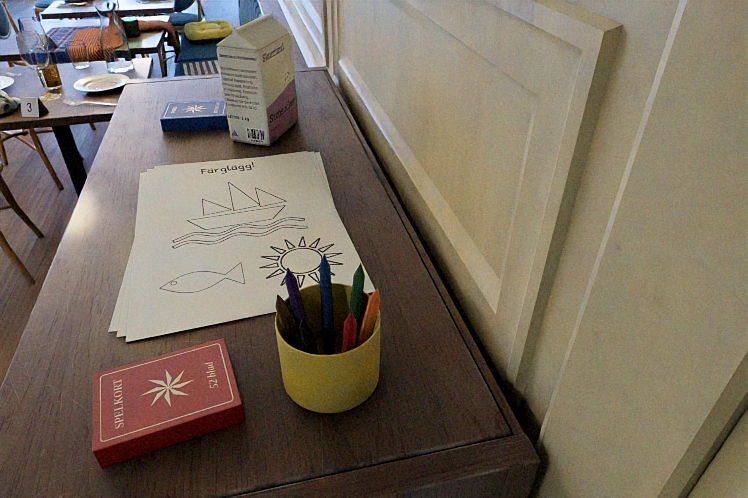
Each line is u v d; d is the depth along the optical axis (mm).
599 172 279
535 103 334
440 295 473
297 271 492
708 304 213
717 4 184
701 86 196
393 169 689
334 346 405
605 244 262
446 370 398
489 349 444
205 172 649
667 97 211
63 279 484
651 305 241
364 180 637
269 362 404
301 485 324
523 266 372
